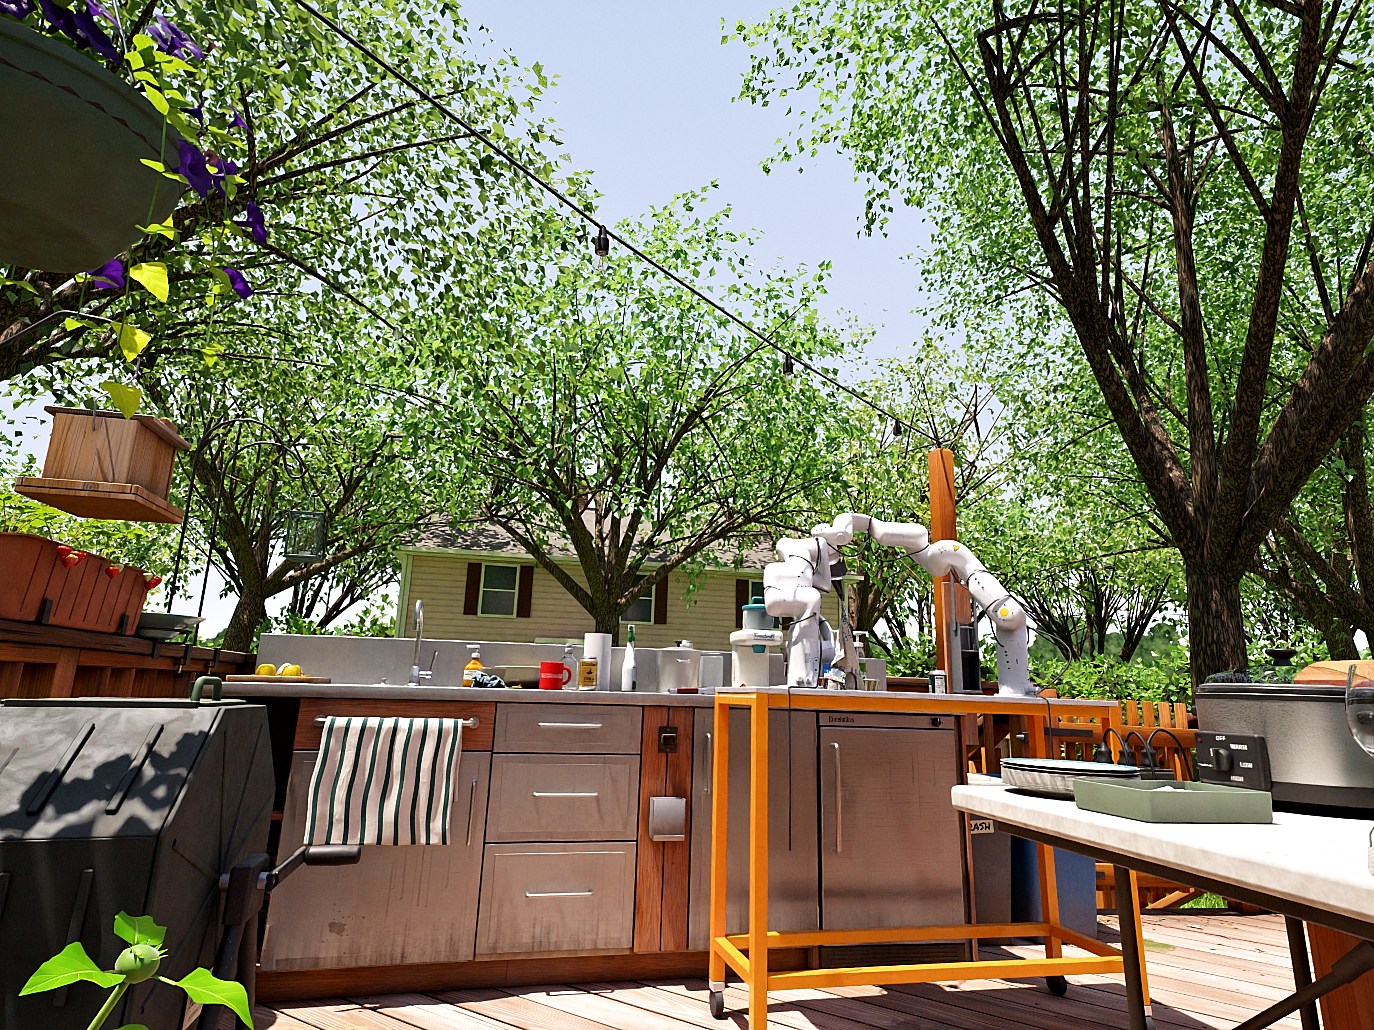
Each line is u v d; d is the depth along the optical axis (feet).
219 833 3.750
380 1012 7.620
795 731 9.261
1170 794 3.875
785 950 8.952
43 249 2.978
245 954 3.906
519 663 10.698
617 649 11.026
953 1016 7.917
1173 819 3.856
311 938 7.780
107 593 6.433
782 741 9.202
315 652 10.179
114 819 3.156
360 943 7.860
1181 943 10.803
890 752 9.465
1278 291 22.884
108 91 2.785
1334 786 4.421
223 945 3.627
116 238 3.013
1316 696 4.529
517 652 10.722
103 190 2.862
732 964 7.236
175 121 2.831
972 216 35.542
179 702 3.646
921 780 9.476
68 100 2.695
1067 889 10.595
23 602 5.386
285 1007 7.693
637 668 11.032
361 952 7.846
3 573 5.278
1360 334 21.796
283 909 7.780
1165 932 11.297
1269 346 23.414
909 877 9.198
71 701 3.559
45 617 5.587
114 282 3.701
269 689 8.103
